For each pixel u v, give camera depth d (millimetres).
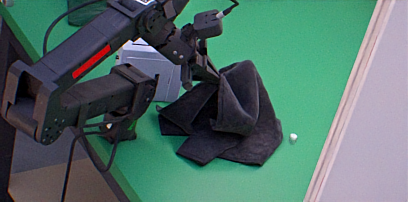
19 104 1548
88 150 1670
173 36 1742
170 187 1770
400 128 1326
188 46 1764
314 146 1990
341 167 1299
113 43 1609
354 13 2475
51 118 1535
